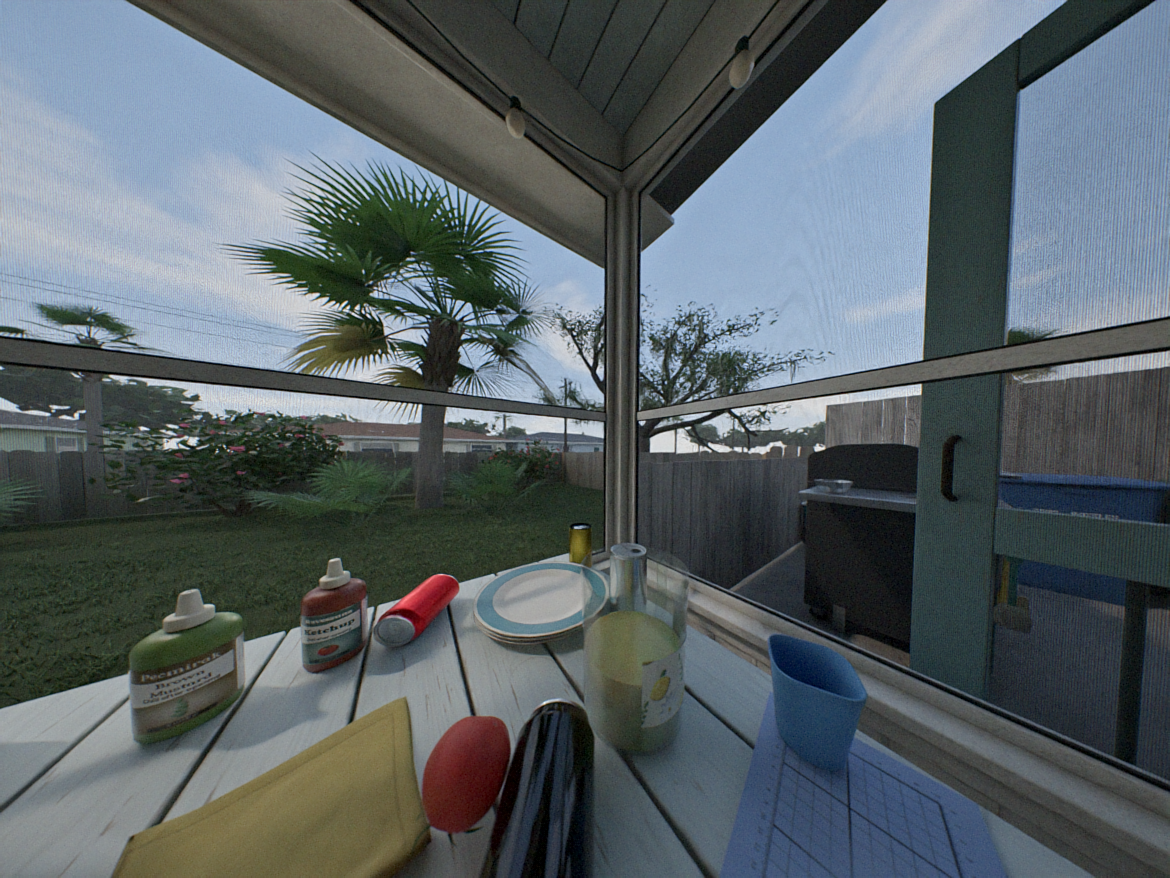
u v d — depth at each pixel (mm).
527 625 357
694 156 904
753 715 257
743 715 257
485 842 173
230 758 220
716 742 233
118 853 168
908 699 366
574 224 1108
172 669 233
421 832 162
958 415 482
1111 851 256
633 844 172
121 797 195
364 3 467
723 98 588
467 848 170
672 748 228
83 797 195
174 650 234
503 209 1009
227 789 200
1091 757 278
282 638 367
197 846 169
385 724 245
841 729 201
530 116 584
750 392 551
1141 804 256
